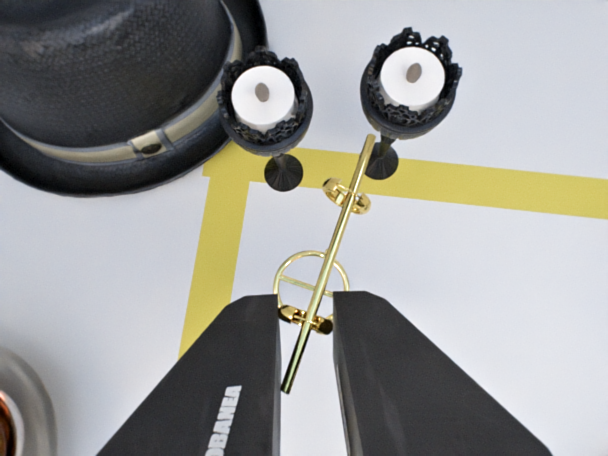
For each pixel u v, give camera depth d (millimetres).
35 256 366
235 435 82
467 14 391
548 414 331
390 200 364
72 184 371
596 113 371
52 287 361
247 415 87
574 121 370
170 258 362
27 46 264
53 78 281
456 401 89
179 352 348
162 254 363
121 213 370
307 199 366
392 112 230
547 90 376
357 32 391
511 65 381
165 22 285
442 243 356
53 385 347
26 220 371
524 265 351
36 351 352
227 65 231
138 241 365
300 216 364
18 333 355
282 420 337
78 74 282
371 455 78
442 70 234
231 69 235
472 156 368
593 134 368
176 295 356
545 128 370
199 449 80
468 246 355
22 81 289
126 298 357
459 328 344
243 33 392
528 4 390
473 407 88
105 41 270
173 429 84
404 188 365
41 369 350
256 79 238
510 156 367
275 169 360
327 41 391
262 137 234
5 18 286
